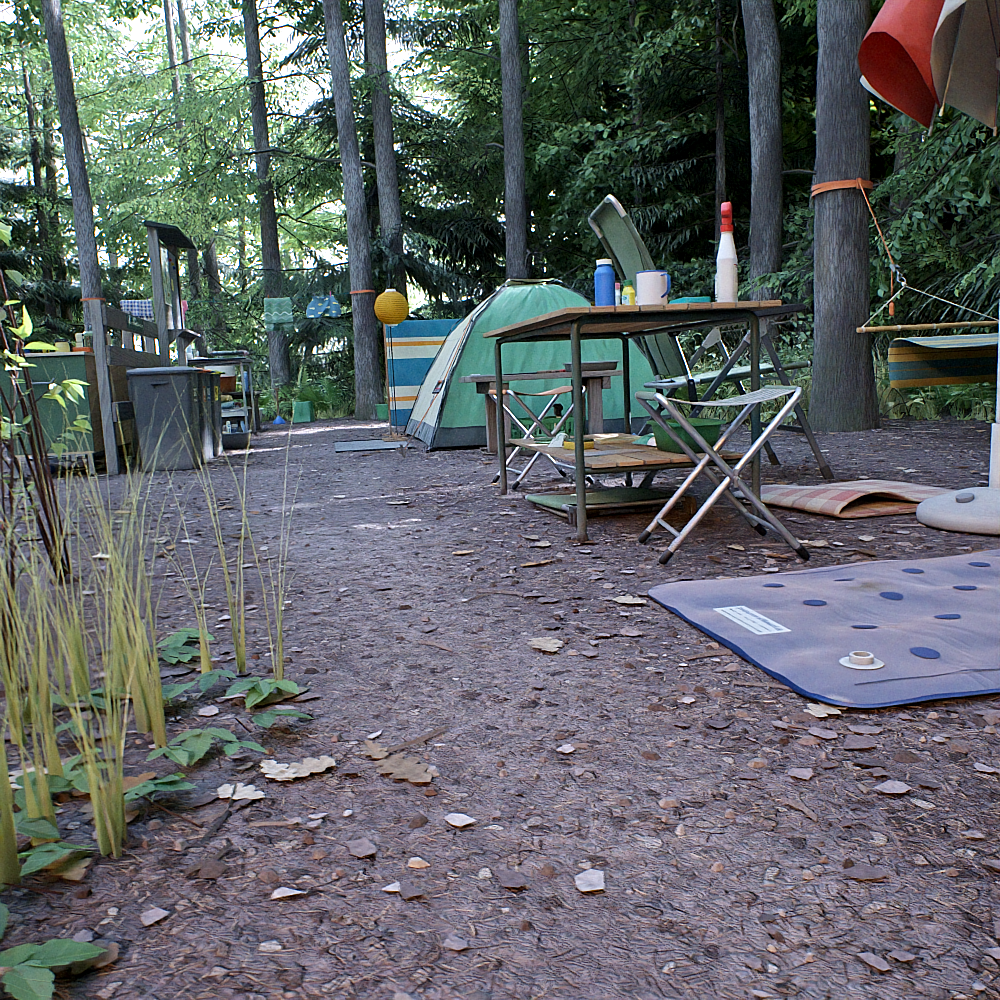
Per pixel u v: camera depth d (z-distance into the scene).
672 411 1.994
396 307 7.051
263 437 8.091
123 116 18.824
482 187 15.513
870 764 0.993
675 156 12.650
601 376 5.086
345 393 12.959
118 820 0.875
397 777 1.017
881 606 1.579
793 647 1.376
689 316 2.366
